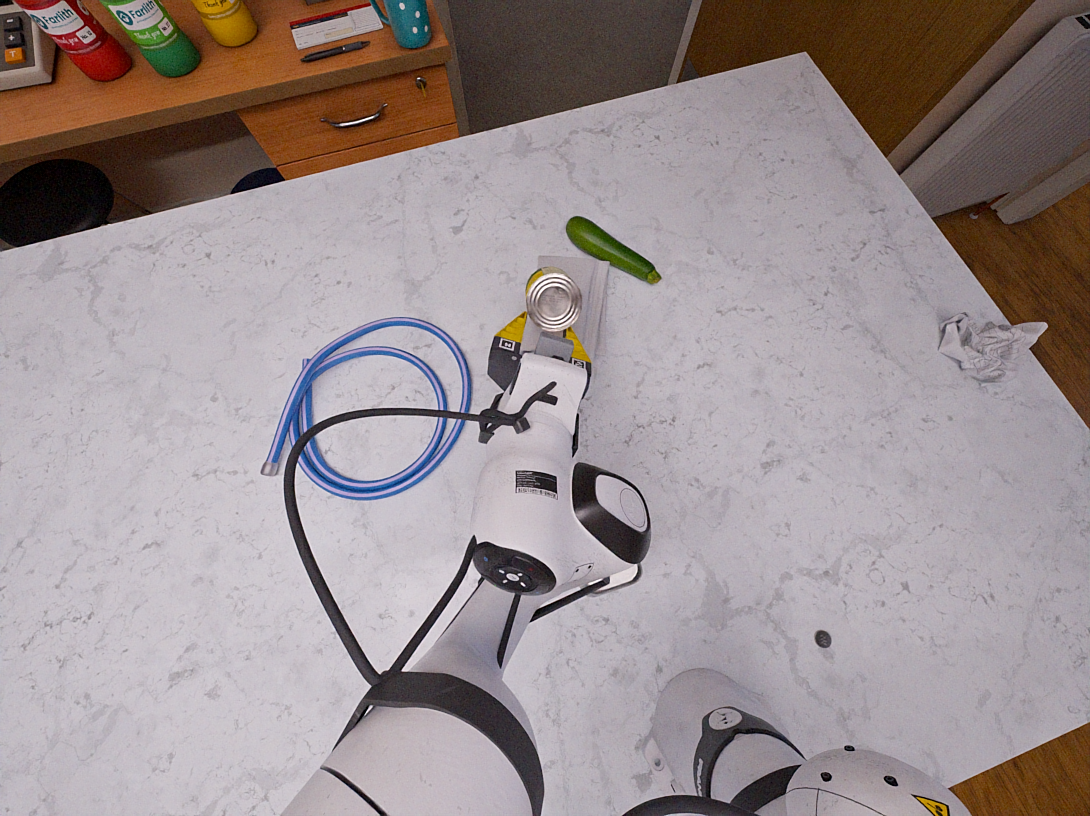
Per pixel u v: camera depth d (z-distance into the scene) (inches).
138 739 20.46
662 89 33.69
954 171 46.02
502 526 11.41
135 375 26.13
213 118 50.64
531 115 69.92
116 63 29.07
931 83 33.58
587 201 30.32
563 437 14.39
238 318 27.35
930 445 25.04
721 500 24.02
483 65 73.37
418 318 27.42
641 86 72.04
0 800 19.72
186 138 51.70
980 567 23.01
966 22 30.51
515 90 71.61
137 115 28.70
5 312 27.40
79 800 19.73
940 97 34.22
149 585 22.53
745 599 22.47
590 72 72.99
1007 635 22.01
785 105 33.23
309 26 31.13
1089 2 33.77
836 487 24.27
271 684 21.18
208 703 20.92
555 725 20.72
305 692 21.08
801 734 20.65
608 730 20.66
